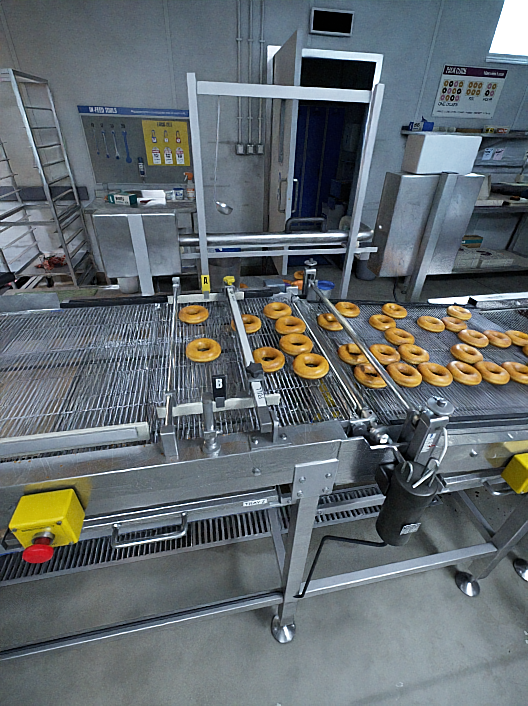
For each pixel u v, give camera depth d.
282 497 0.737
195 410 0.675
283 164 2.792
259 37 2.888
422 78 3.289
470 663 1.152
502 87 3.466
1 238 3.353
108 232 1.018
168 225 1.040
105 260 1.062
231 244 1.215
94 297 1.098
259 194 3.591
